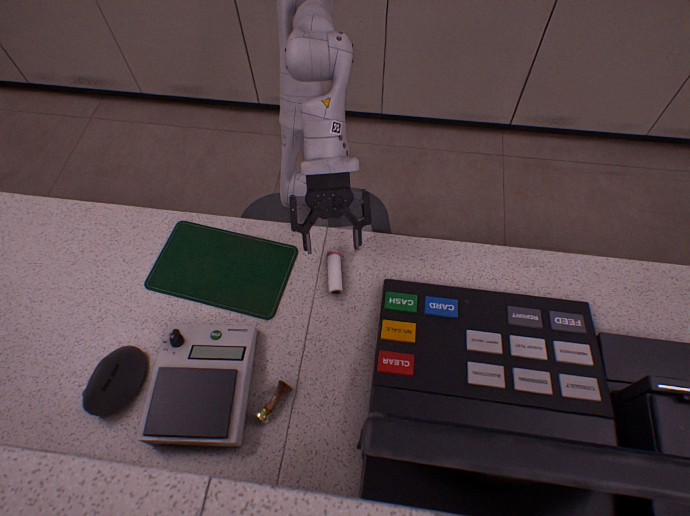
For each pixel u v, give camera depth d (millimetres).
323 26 774
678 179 1890
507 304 811
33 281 886
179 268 889
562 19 1543
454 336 769
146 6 1718
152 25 1783
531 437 355
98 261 904
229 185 1930
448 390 708
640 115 1819
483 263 882
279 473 715
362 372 786
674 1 1450
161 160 2004
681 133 1865
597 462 334
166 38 1823
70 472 401
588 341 764
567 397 702
